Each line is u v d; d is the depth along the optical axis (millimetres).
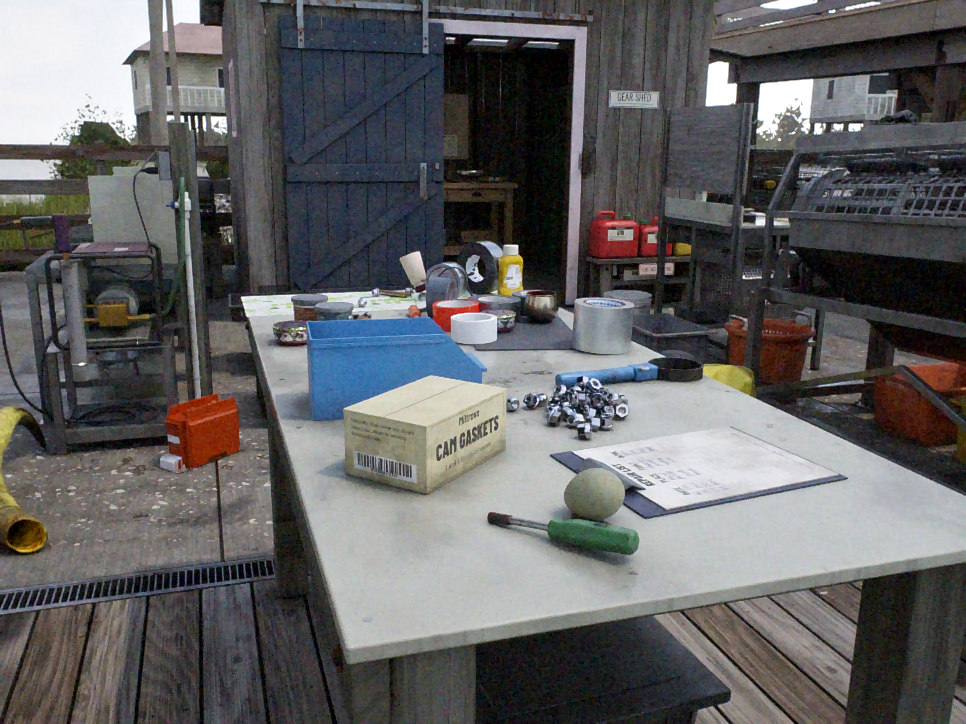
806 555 933
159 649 2262
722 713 2042
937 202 3239
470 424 1148
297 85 5945
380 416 1091
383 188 6287
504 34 6318
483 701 1277
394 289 6469
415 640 772
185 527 2973
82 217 8398
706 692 1305
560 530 943
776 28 8818
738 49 9451
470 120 9301
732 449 1240
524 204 9708
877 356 4349
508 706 1262
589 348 1809
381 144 6209
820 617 2454
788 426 1360
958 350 3688
